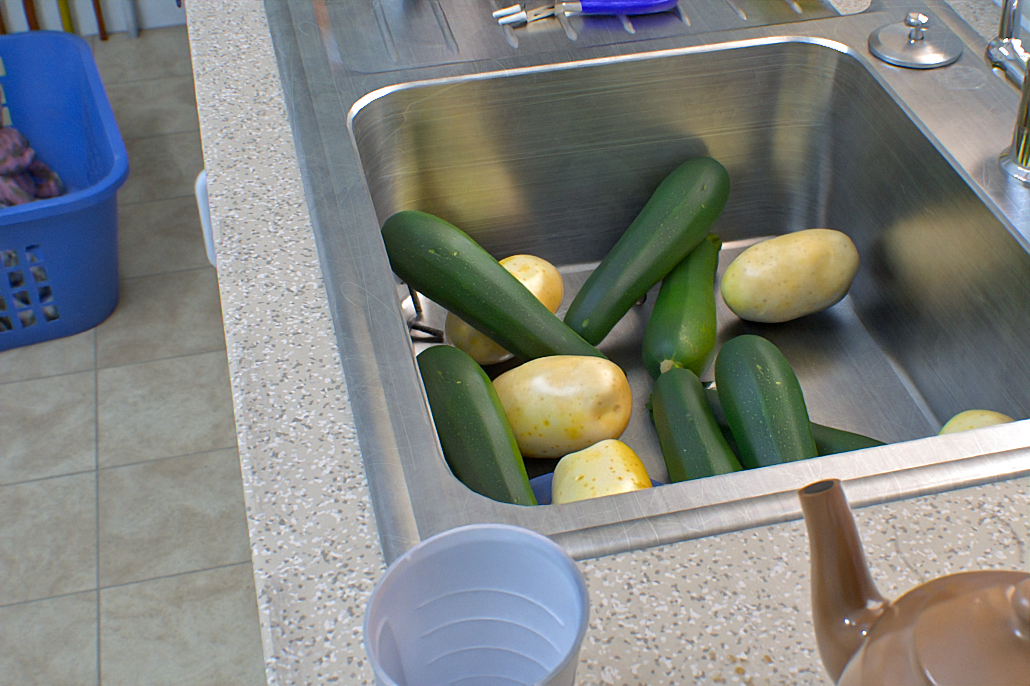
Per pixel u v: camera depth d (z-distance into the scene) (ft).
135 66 10.010
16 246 7.181
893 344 3.609
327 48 3.687
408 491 2.445
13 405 7.258
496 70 3.588
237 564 6.415
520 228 3.819
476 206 3.755
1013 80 3.178
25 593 6.294
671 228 3.647
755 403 3.065
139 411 7.215
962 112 3.409
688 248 3.680
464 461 3.061
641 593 2.276
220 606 6.228
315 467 2.503
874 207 3.636
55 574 6.378
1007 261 3.065
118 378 7.414
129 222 8.518
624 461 3.003
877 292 3.666
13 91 8.530
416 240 3.310
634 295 3.596
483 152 3.680
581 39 3.758
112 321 7.784
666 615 2.241
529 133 3.683
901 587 2.281
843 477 2.462
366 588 2.288
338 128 3.376
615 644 2.197
